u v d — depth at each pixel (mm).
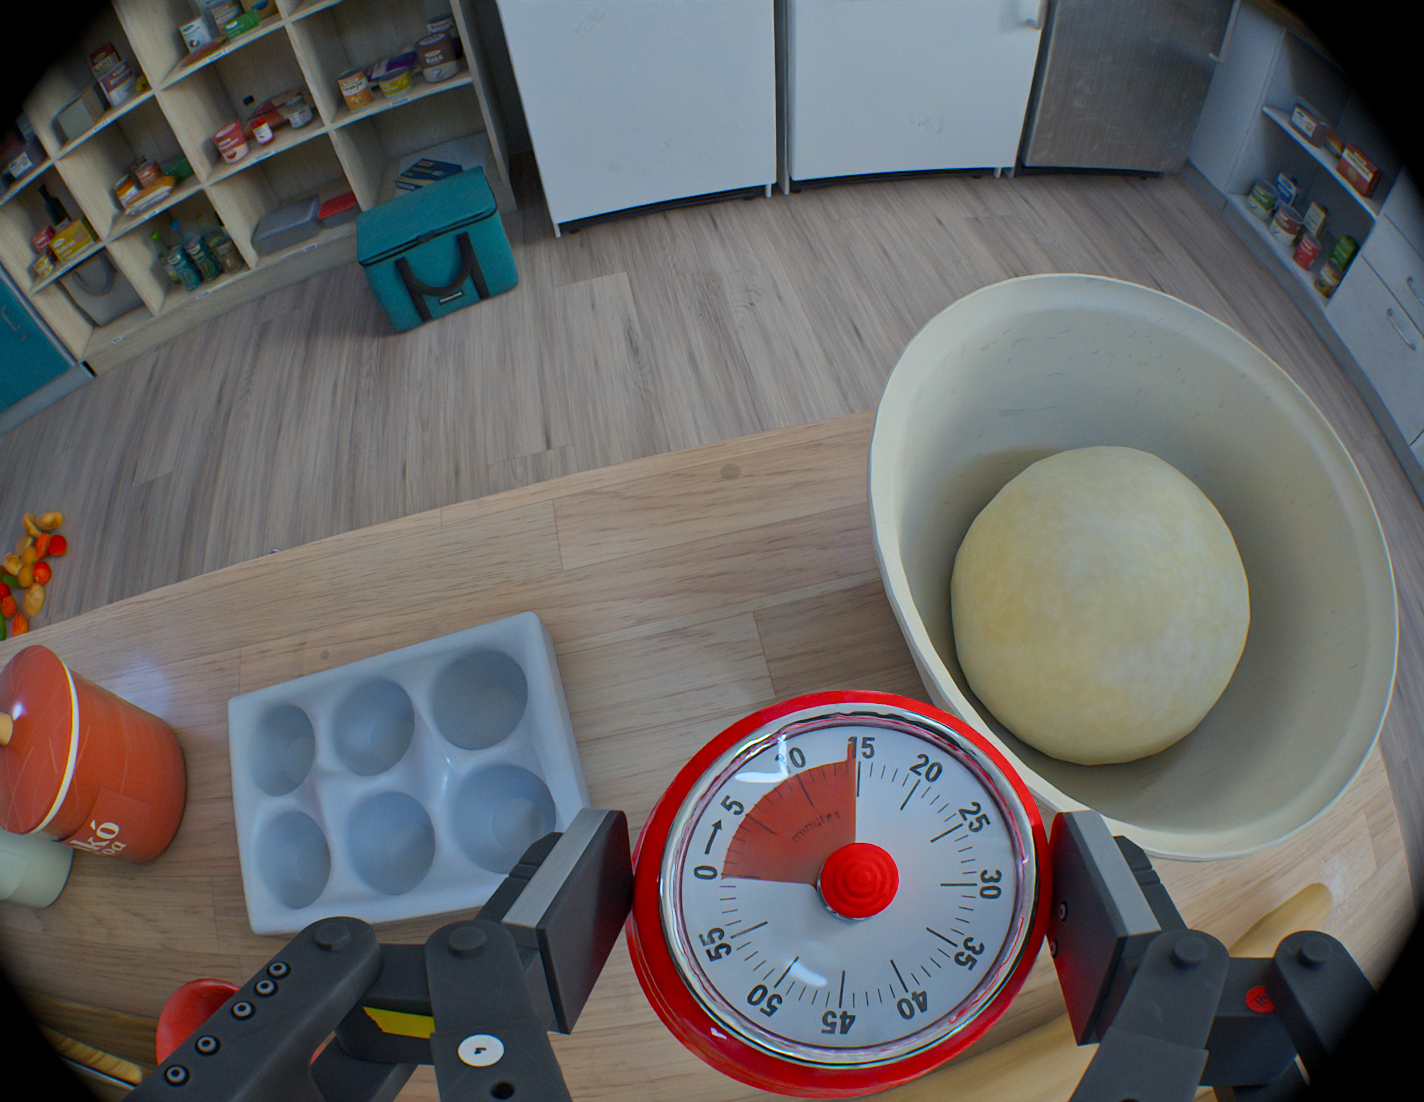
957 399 286
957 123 1608
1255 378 248
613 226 1864
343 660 333
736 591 335
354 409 1624
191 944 261
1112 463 258
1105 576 229
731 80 1433
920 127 1614
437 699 299
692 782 114
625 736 307
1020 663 246
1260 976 57
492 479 1485
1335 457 221
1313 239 1485
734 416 1512
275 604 351
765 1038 89
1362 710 174
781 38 1416
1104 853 88
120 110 1141
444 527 364
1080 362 293
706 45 1337
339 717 296
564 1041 245
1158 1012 54
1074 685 233
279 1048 55
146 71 1090
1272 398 244
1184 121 1582
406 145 1959
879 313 1634
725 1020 90
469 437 1544
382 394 1637
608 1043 244
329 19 1431
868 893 95
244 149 1474
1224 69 1463
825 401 1516
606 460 1484
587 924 100
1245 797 197
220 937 264
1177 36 1297
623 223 1867
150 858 277
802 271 1719
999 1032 231
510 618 305
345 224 1816
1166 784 246
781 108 1612
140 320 1777
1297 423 236
